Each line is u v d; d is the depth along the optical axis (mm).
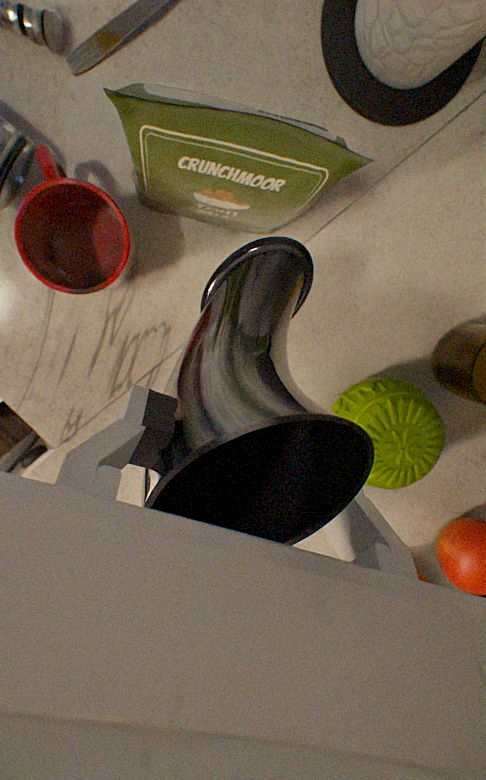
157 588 87
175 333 462
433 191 471
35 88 397
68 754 68
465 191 476
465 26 339
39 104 400
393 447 444
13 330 438
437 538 570
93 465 108
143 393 134
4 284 428
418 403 444
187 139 262
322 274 472
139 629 80
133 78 407
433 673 102
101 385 462
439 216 478
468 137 464
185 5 401
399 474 455
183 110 245
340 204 459
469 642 112
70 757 68
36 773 65
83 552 85
